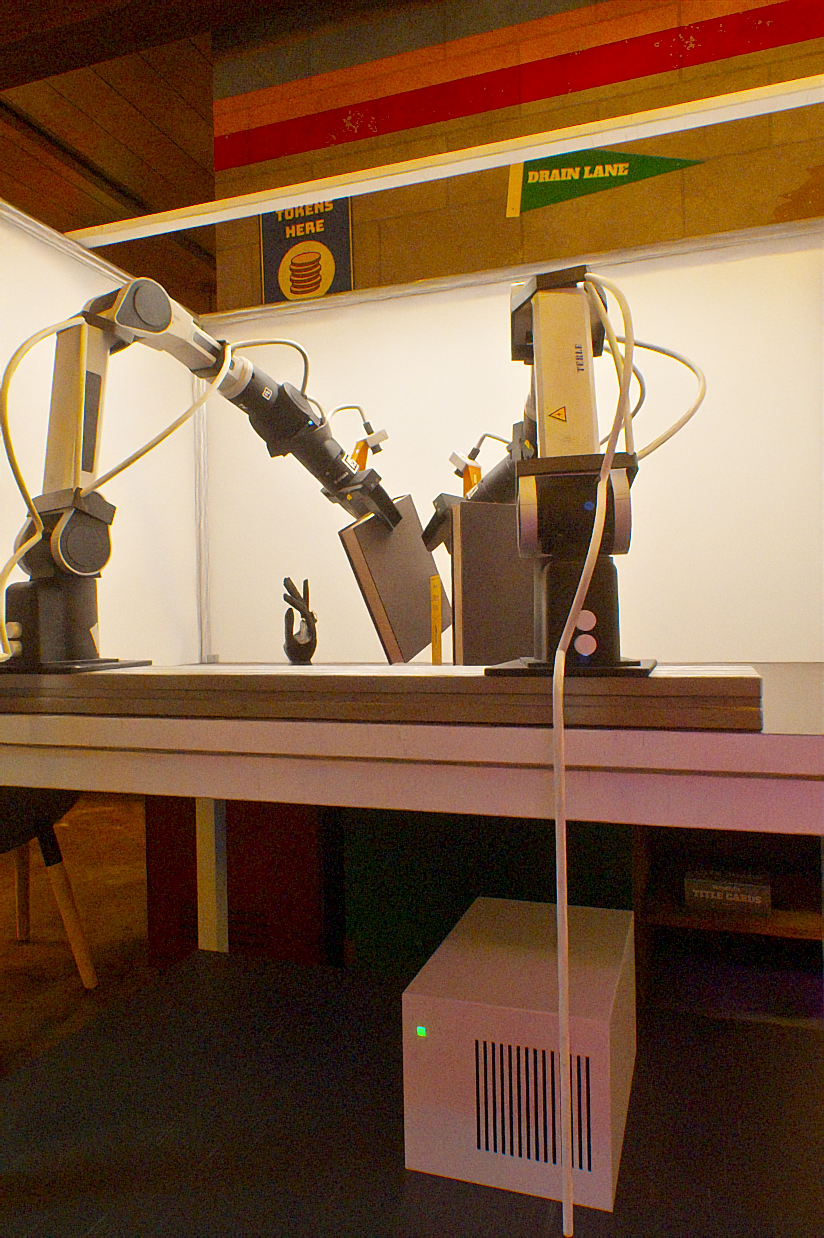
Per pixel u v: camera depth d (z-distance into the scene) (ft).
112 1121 3.753
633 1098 3.853
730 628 4.754
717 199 6.787
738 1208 3.131
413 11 7.624
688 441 4.820
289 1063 4.214
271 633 5.718
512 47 7.328
